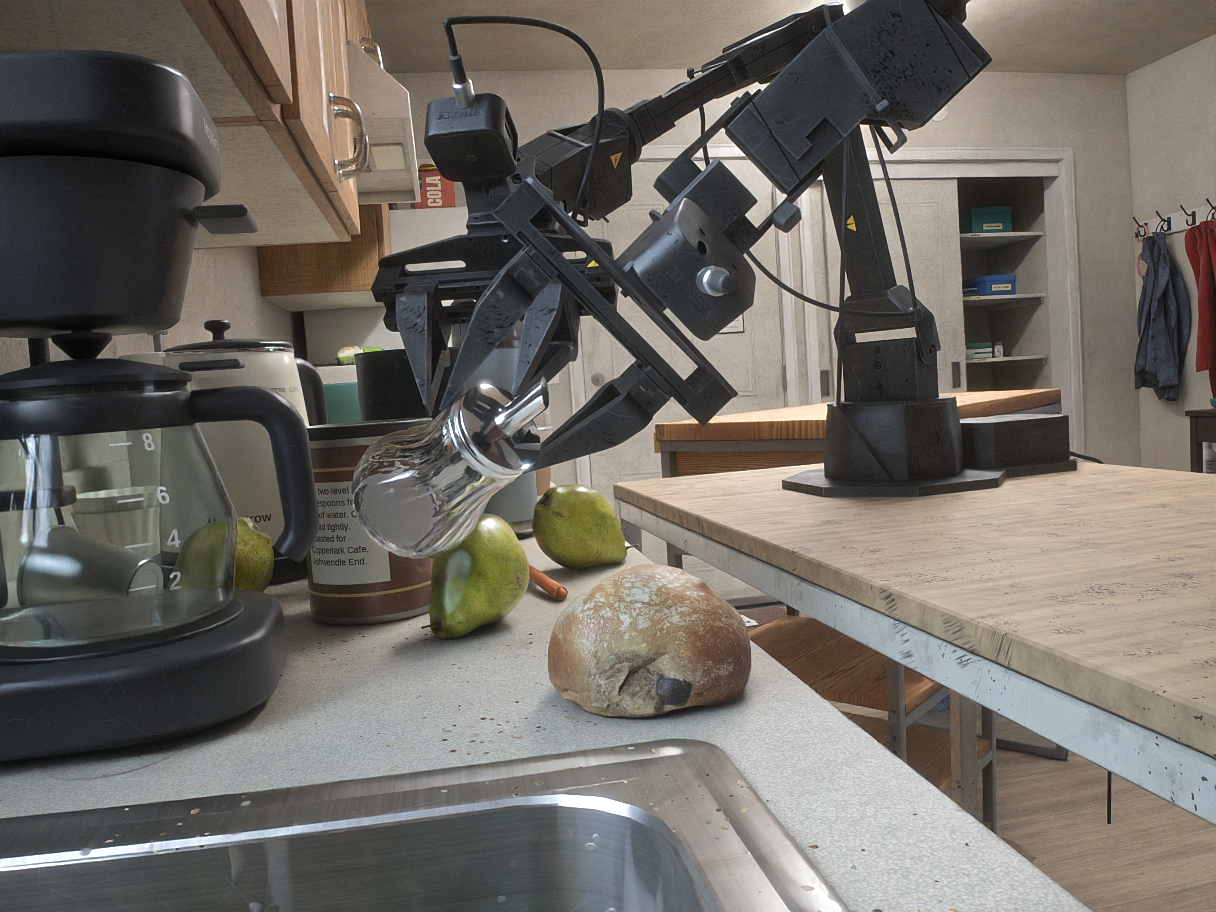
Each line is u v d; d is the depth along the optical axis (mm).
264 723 444
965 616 405
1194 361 4079
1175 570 455
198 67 768
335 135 1321
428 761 385
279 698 482
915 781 333
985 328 5144
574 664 424
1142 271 4349
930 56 414
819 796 328
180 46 719
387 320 576
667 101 692
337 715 450
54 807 356
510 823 337
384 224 2551
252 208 1336
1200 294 3861
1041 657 354
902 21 412
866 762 354
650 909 317
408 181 2312
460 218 2916
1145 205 4286
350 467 622
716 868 280
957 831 294
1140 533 555
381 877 329
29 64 375
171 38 701
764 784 341
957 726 1174
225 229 495
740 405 4091
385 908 329
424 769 377
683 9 3290
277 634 493
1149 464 4415
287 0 951
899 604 458
